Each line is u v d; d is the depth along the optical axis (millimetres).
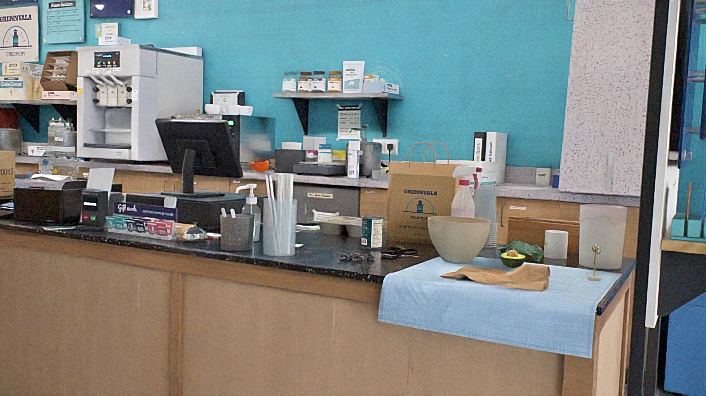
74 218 2456
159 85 4644
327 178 3843
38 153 5240
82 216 2293
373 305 1733
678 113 1696
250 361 1934
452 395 1642
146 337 2126
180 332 2039
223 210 1947
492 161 3739
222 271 1942
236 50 4909
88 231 2242
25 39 5970
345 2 4461
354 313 1762
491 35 4004
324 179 3853
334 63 4524
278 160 4151
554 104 3850
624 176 3069
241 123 4297
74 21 5664
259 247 2036
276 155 4149
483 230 1851
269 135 4578
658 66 1421
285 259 1845
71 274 2278
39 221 2425
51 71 5513
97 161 4872
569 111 3209
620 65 3121
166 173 4461
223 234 1957
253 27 4826
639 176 3039
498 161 3809
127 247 2119
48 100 5461
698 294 1418
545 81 3868
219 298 1977
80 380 2282
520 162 3959
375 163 3969
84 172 4834
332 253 1975
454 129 4143
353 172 3796
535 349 1456
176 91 4794
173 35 5189
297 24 4648
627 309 2068
